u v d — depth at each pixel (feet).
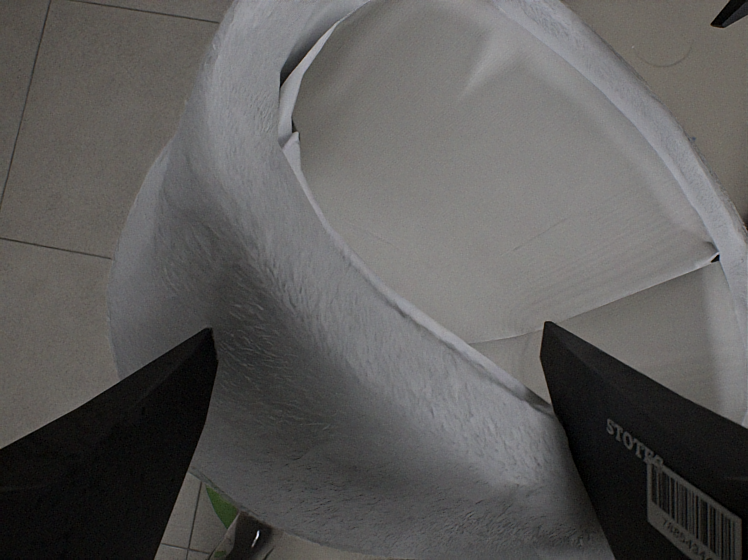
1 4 4.177
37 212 4.033
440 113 0.841
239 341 0.386
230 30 0.464
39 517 0.228
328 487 0.467
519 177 0.929
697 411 0.276
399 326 0.342
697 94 1.523
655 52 1.536
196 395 0.370
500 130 0.861
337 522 0.554
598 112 0.802
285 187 0.387
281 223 0.360
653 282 0.838
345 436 0.358
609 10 1.550
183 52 4.108
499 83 0.787
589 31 0.771
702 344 0.740
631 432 0.289
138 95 4.089
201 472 0.594
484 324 1.070
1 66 4.136
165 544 3.818
